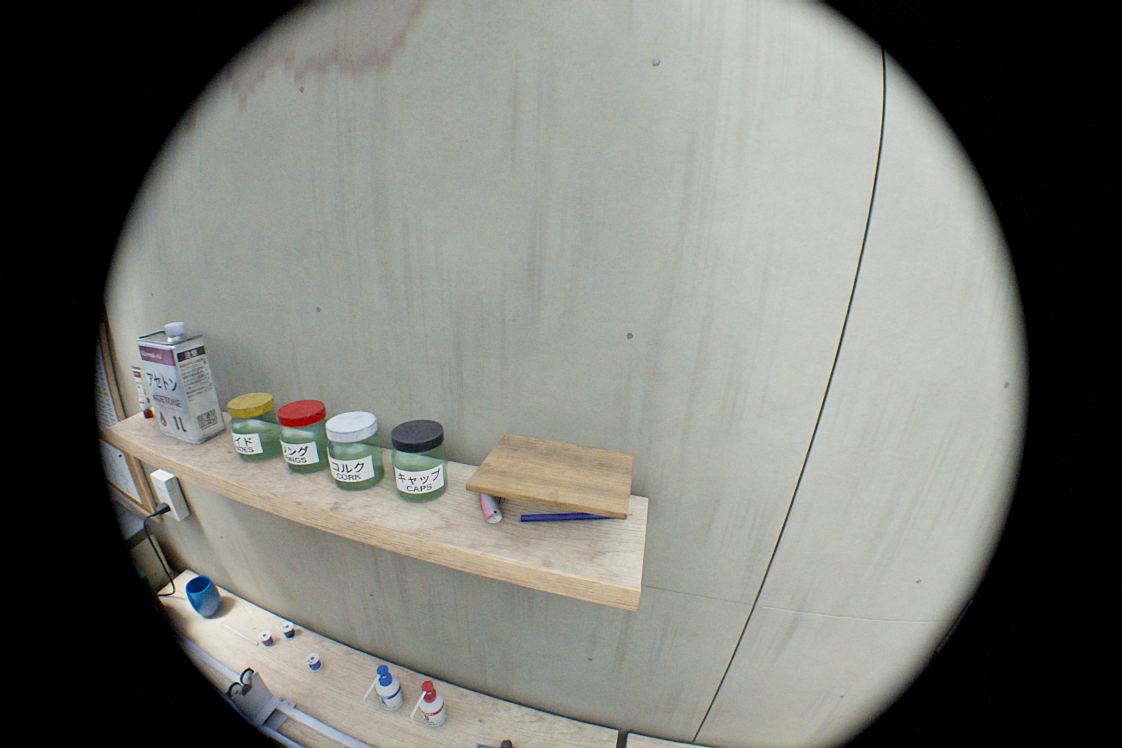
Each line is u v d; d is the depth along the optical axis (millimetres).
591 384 512
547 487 422
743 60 356
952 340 391
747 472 501
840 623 544
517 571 410
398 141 465
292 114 483
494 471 445
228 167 534
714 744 709
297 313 588
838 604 534
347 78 451
